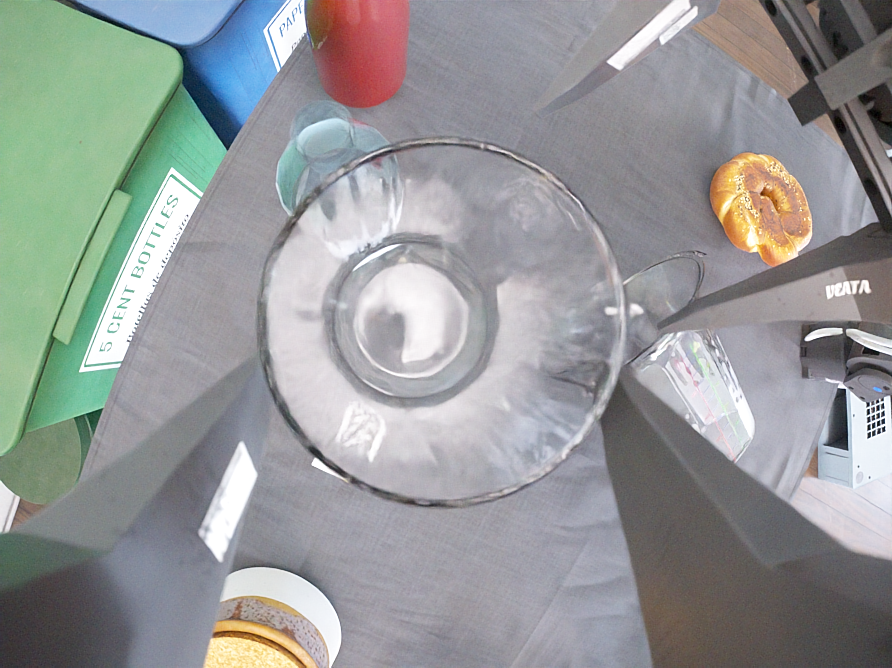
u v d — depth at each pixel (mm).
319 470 380
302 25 702
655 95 411
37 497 785
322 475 380
